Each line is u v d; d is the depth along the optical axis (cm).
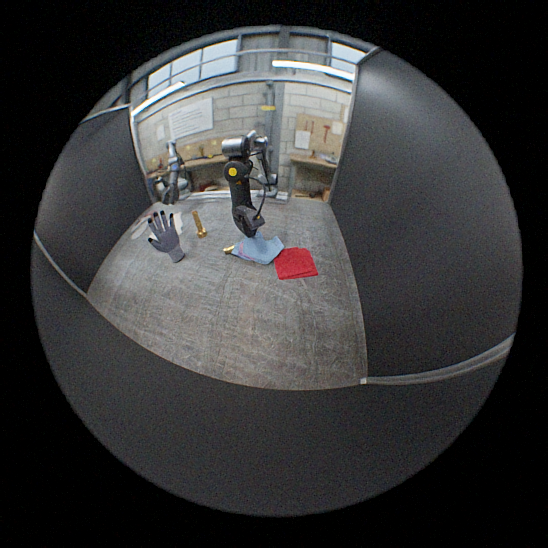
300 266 53.8
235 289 47.2
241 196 37.8
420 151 12.9
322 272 53.6
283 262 54.5
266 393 24.1
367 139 33.6
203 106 94.6
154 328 34.9
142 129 86.0
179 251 50.9
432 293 16.6
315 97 89.6
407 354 19.2
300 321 41.8
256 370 32.4
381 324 32.1
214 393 17.1
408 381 14.3
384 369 24.7
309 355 35.6
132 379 7.5
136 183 63.6
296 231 67.8
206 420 7.5
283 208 81.0
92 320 13.9
